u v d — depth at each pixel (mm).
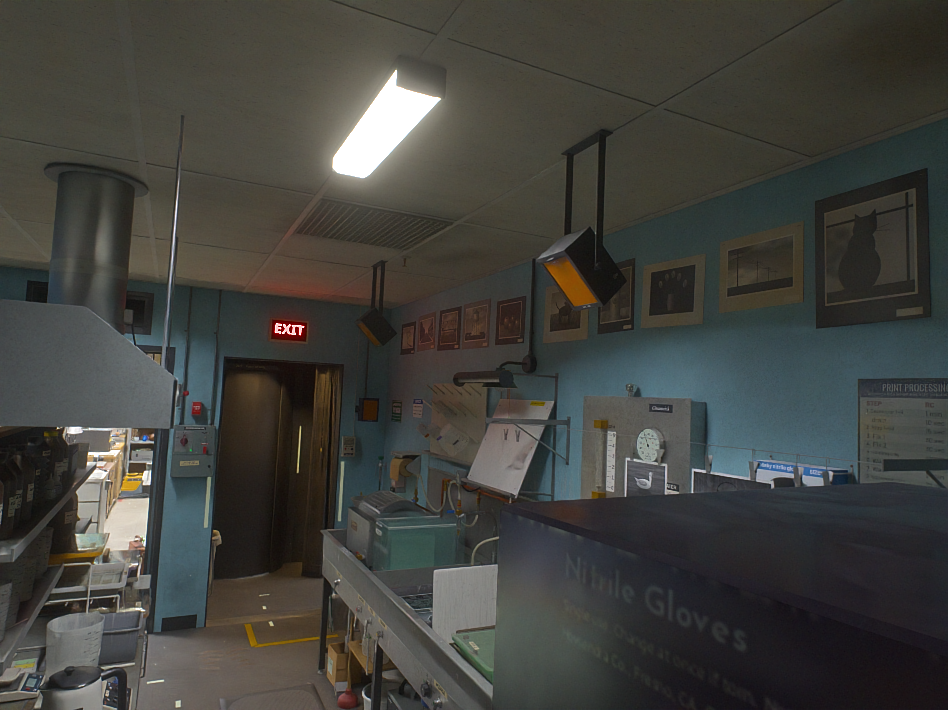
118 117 1781
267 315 4985
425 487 4464
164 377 1601
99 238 2222
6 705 1824
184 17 1283
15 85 1614
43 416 1481
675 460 2178
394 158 1996
